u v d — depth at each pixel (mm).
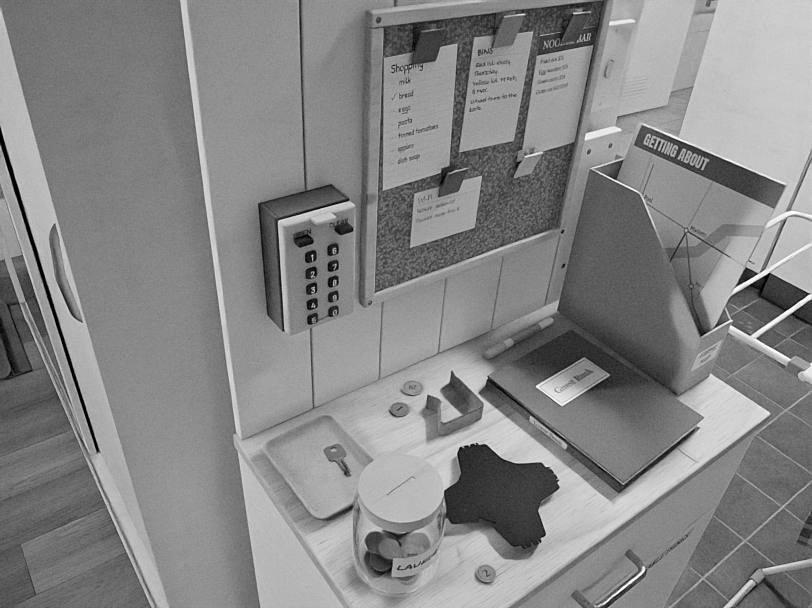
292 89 607
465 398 879
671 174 884
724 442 842
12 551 1605
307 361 802
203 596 1051
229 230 644
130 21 570
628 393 876
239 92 579
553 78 789
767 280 2635
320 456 786
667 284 865
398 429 833
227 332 708
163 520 909
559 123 837
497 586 668
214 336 800
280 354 769
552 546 709
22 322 2307
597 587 829
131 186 646
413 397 880
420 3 640
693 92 2604
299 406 835
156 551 933
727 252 839
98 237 652
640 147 914
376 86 643
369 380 891
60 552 1611
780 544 1734
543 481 763
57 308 1438
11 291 2437
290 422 833
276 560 851
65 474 1800
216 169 603
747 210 813
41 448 1867
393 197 737
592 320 995
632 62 4033
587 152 916
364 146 682
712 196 845
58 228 629
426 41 643
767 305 2627
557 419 832
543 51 756
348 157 684
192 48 536
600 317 980
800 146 2338
